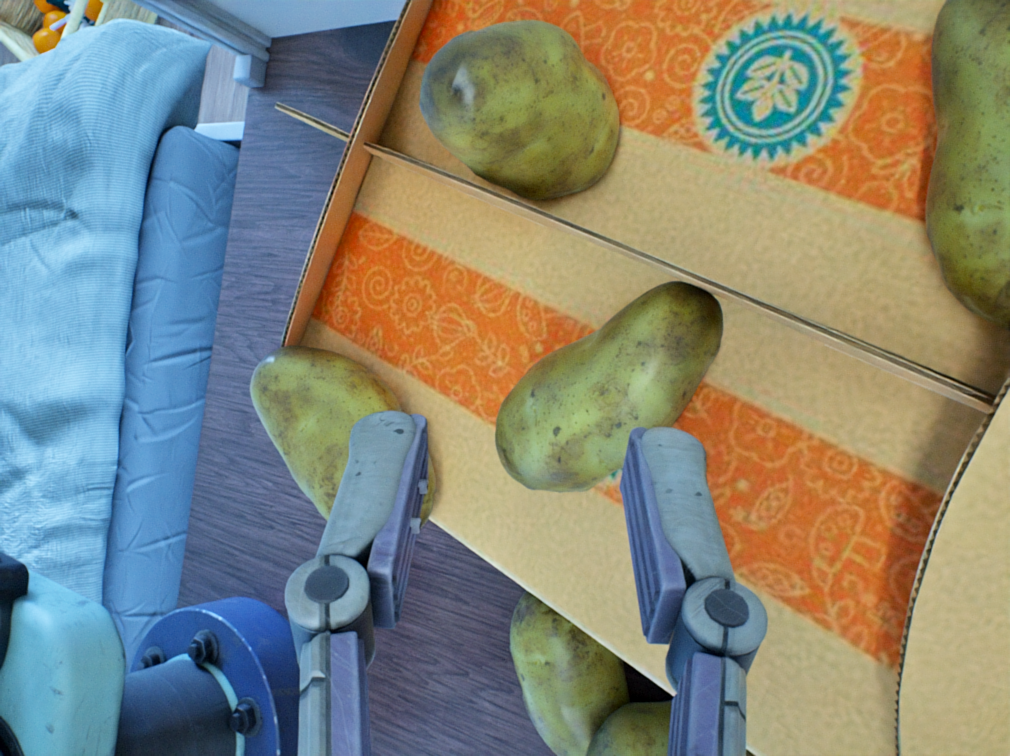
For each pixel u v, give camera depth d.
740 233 0.297
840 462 0.274
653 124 0.319
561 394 0.274
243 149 0.631
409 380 0.376
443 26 0.379
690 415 0.303
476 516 0.352
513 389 0.298
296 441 0.339
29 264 1.169
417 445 0.134
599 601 0.318
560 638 0.407
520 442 0.285
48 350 1.133
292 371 0.339
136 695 0.489
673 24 0.317
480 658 0.485
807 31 0.289
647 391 0.256
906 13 0.272
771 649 0.282
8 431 1.166
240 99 1.921
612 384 0.261
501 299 0.352
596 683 0.408
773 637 0.282
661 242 0.314
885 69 0.275
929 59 0.267
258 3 0.560
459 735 0.489
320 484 0.331
